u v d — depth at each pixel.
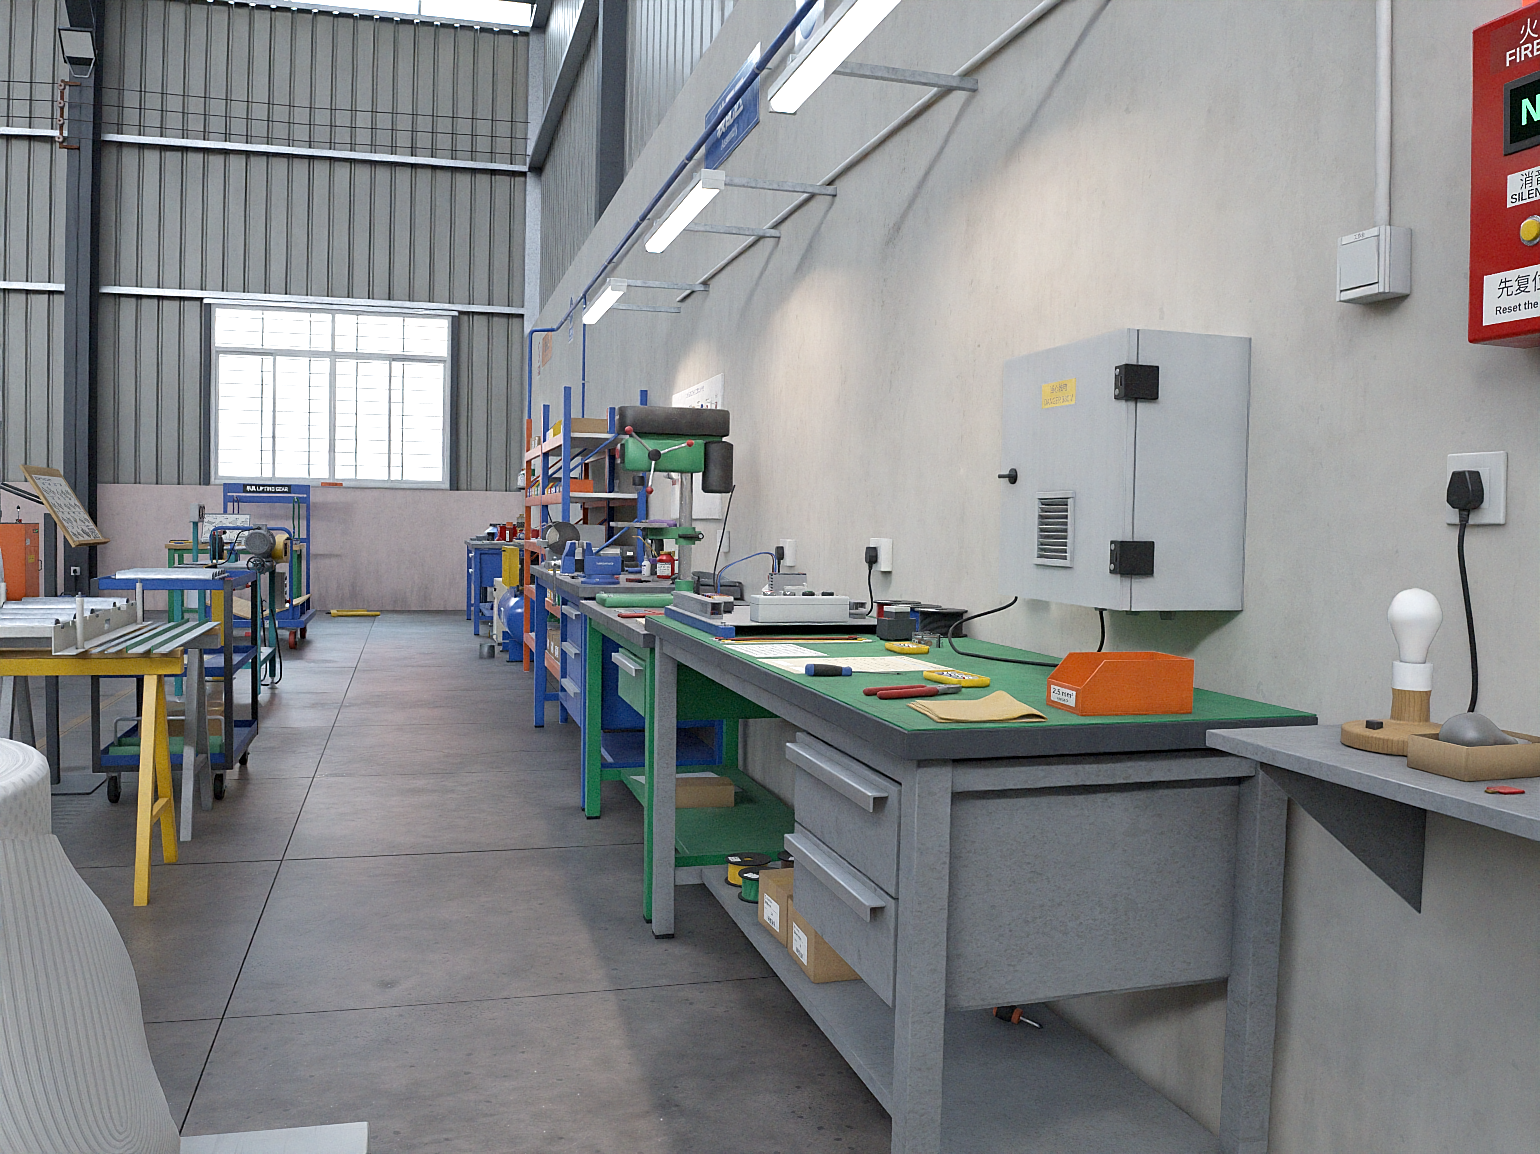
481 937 3.204
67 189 12.742
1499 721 1.419
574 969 2.992
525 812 4.589
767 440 4.448
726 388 5.037
